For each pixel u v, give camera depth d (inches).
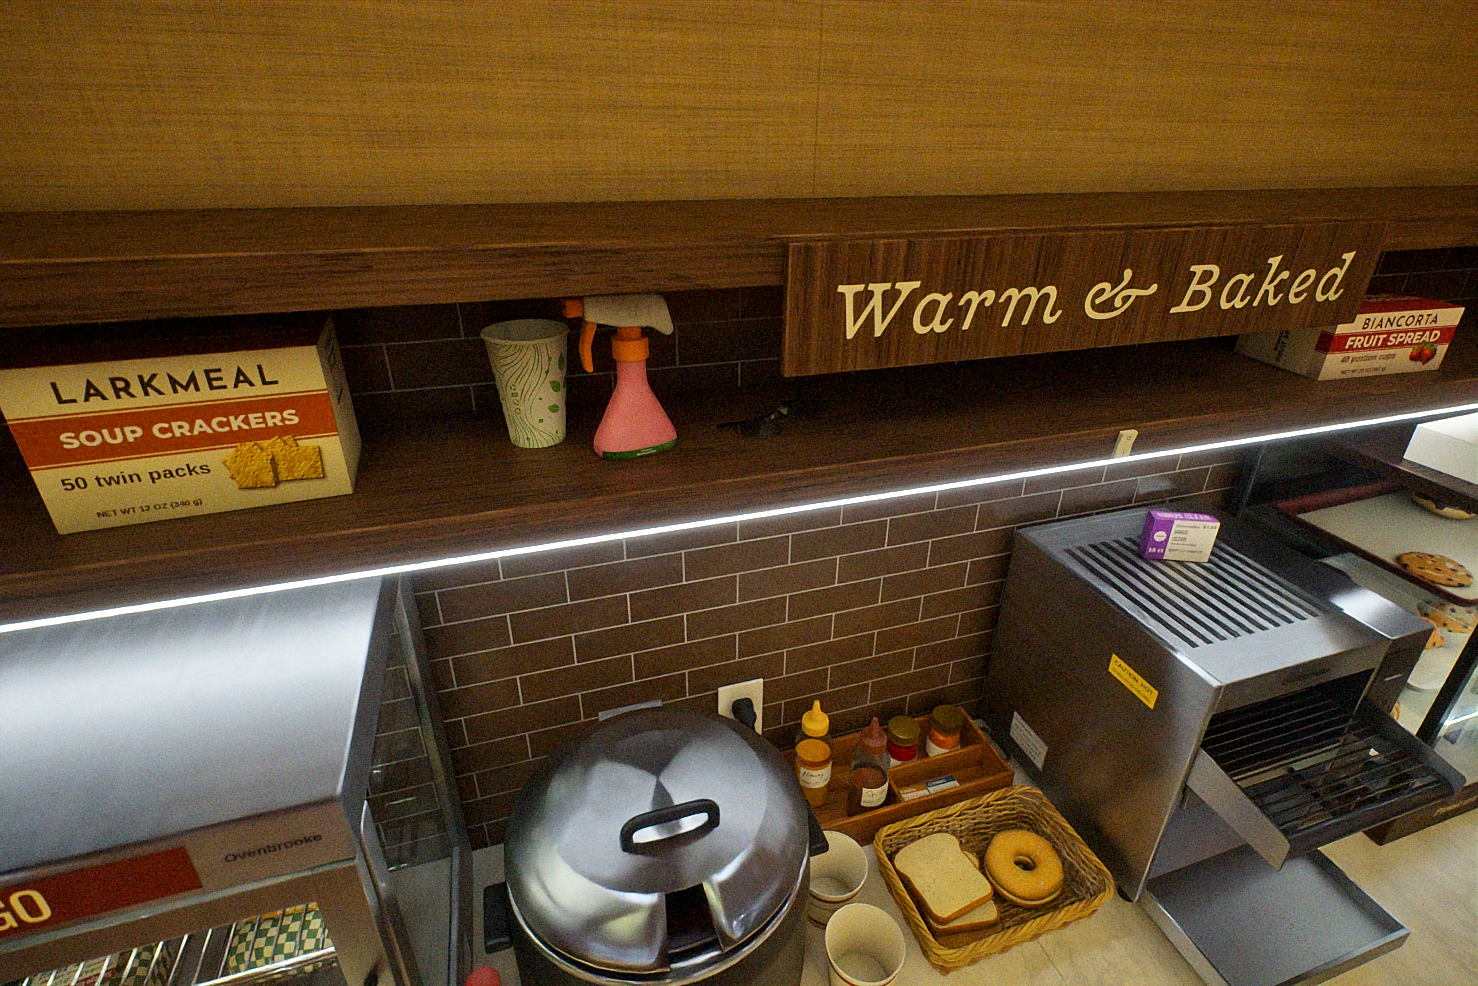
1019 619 45.03
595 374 32.70
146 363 21.14
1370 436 43.75
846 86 31.53
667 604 39.26
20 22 22.83
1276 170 40.80
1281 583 39.54
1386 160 43.07
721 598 40.24
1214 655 34.18
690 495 26.02
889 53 31.52
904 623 45.64
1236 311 30.03
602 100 28.80
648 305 25.99
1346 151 41.82
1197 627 36.04
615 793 29.15
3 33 22.81
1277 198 36.29
